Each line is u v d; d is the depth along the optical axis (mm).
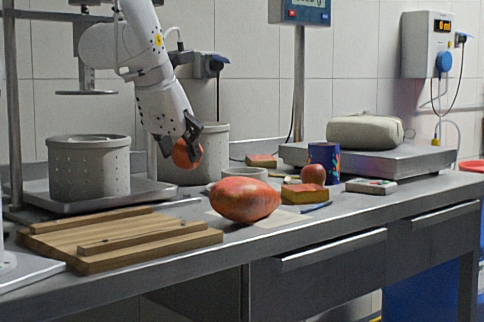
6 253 839
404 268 1397
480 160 2863
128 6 912
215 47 1860
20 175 1149
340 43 2279
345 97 2329
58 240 921
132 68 1070
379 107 2491
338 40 2269
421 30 2479
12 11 1101
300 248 1120
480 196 1634
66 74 1531
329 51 2238
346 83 2325
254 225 1089
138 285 851
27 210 1153
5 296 737
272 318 1097
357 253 1262
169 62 1094
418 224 1357
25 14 1118
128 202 1162
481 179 1580
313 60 2181
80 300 790
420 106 2687
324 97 2242
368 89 2427
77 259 834
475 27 3001
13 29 1115
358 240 1203
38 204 1138
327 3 1875
